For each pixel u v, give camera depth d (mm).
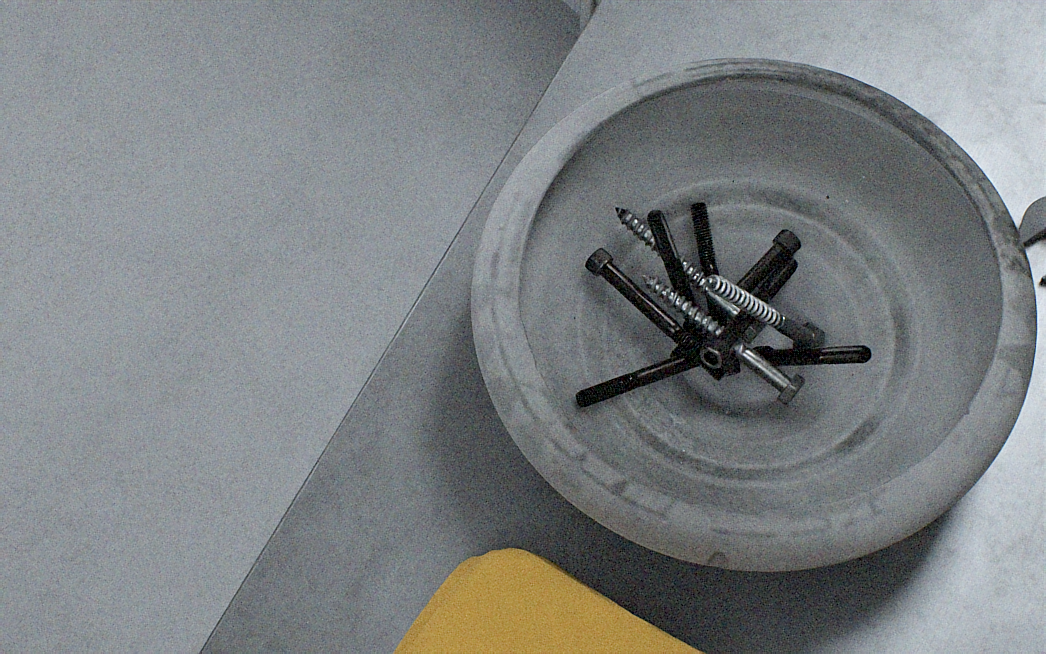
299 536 1157
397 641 1131
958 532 1155
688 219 1191
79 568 2053
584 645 1070
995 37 1290
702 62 1171
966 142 1259
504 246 1120
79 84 2286
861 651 1127
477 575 1086
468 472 1172
